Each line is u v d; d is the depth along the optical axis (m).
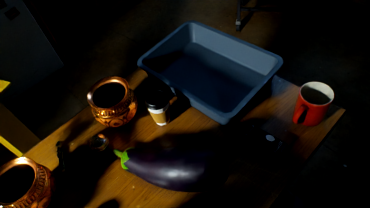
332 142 1.472
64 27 2.201
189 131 0.775
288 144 0.706
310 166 1.411
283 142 0.686
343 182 1.339
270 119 0.759
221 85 0.856
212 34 0.915
